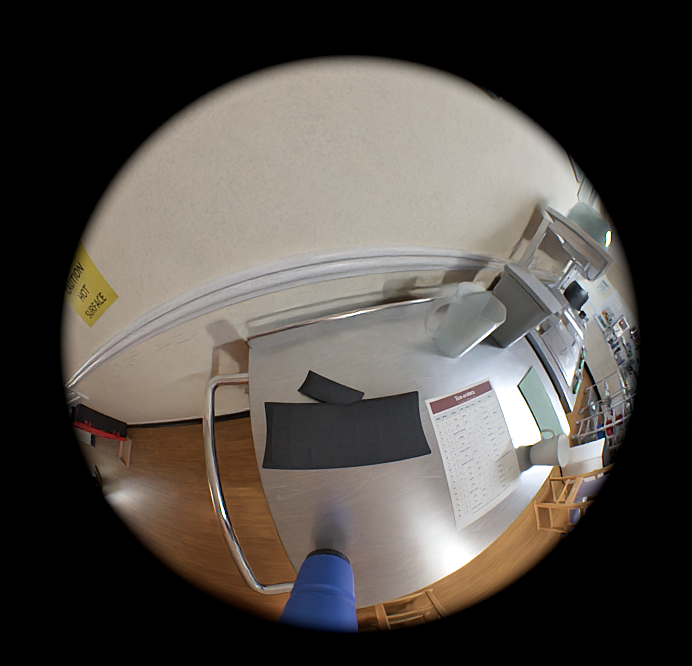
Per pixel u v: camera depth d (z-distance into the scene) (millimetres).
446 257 399
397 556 123
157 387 447
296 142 121
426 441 238
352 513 179
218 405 805
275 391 294
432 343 370
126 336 196
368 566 112
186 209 131
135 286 157
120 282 120
